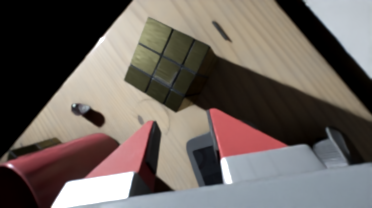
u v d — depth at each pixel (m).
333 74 0.132
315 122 0.140
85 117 0.230
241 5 0.149
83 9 0.891
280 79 0.145
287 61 0.142
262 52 0.147
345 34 0.129
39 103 1.243
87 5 0.830
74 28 0.837
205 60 0.113
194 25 0.165
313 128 0.141
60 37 1.091
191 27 0.166
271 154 0.054
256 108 0.154
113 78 0.206
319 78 0.136
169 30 0.114
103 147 0.194
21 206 0.164
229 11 0.152
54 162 0.147
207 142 0.149
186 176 0.188
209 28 0.160
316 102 0.138
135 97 0.198
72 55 1.074
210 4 0.157
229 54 0.157
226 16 0.154
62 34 1.081
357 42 0.124
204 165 0.156
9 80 1.339
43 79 1.199
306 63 0.137
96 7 0.826
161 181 0.200
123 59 0.198
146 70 0.124
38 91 1.231
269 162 0.052
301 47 0.137
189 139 0.167
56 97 0.246
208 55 0.113
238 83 0.157
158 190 0.203
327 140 0.111
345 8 0.114
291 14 0.174
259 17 0.145
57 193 0.135
